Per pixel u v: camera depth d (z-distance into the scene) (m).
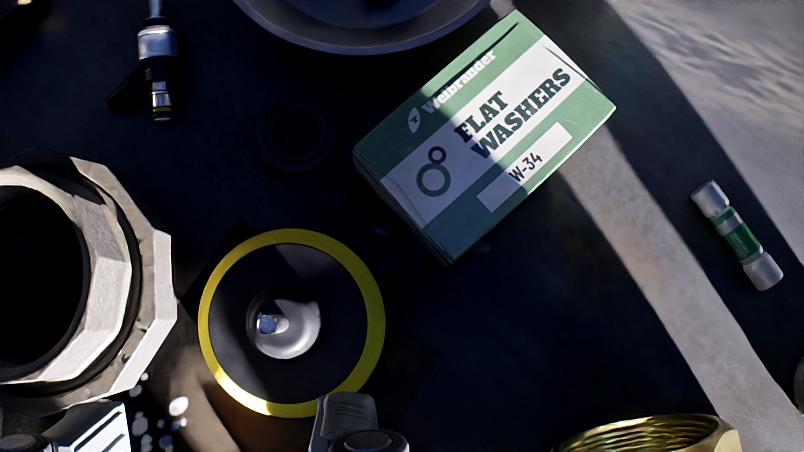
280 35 0.289
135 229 0.250
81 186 0.260
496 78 0.265
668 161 0.282
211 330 0.251
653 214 0.276
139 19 0.345
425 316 0.279
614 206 0.280
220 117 0.321
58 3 0.356
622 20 0.306
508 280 0.278
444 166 0.257
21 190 0.252
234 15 0.337
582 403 0.257
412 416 0.267
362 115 0.311
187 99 0.327
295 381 0.240
